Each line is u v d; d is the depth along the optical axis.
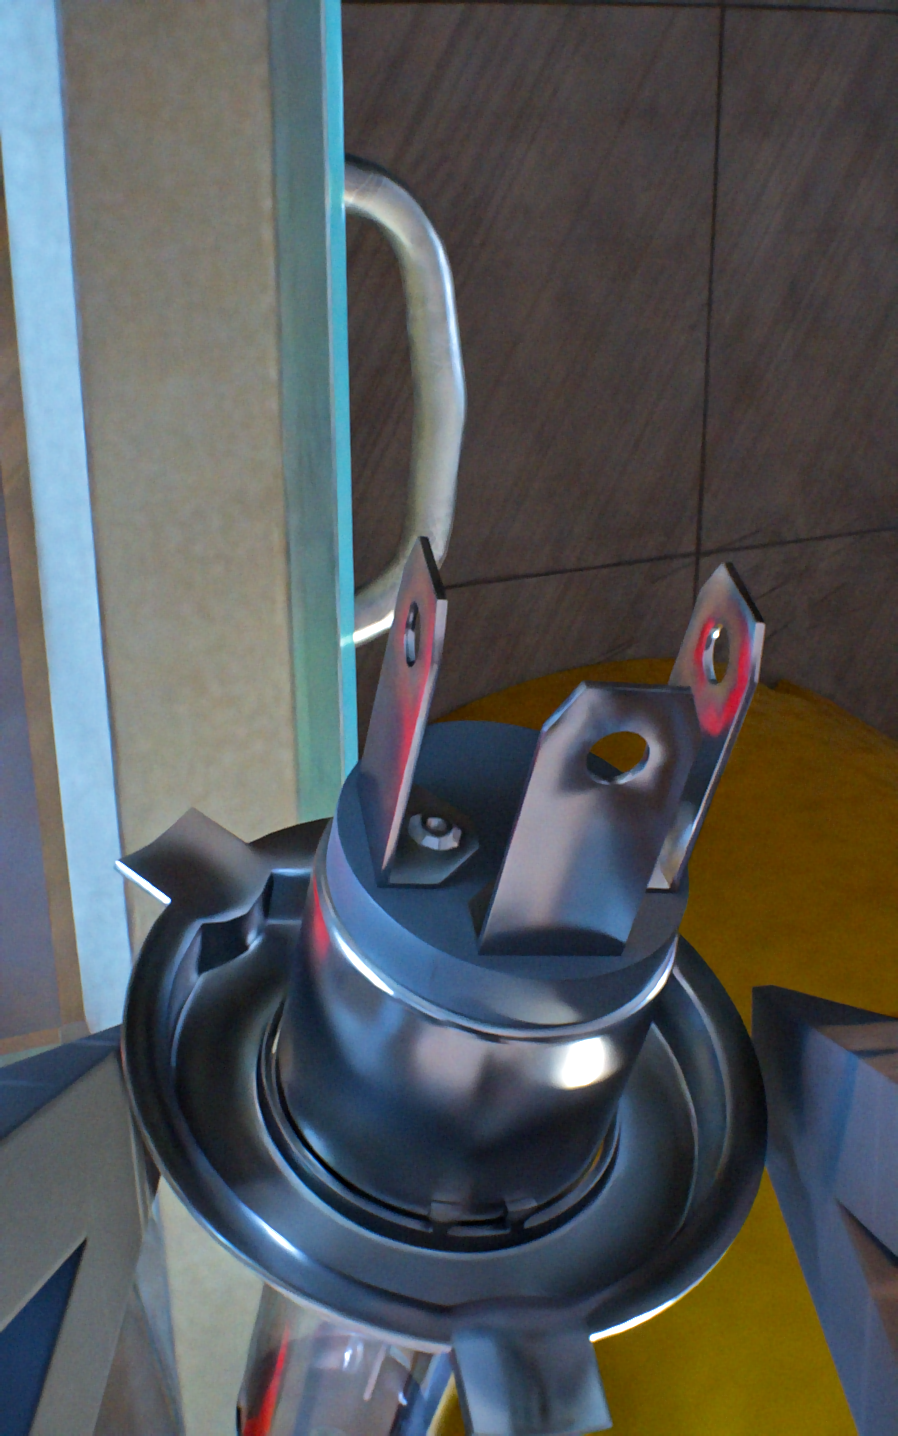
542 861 0.081
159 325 0.252
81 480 0.480
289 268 0.256
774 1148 0.107
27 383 0.572
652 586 1.430
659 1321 0.825
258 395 0.262
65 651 0.572
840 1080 0.093
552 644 1.412
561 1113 0.092
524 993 0.085
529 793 0.078
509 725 0.101
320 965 0.092
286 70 0.245
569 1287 0.096
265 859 0.113
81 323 0.247
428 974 0.086
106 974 0.597
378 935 0.087
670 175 1.297
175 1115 0.094
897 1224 0.084
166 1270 0.317
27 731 0.642
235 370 0.259
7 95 0.528
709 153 1.303
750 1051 0.108
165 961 0.103
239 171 0.248
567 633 1.414
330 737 0.289
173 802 0.282
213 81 0.241
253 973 0.110
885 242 1.397
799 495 1.457
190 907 0.107
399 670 0.084
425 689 0.079
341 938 0.089
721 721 0.086
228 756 0.283
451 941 0.085
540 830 0.080
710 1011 0.110
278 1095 0.101
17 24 0.487
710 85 1.282
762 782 1.203
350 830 0.090
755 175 1.326
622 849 0.082
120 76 0.236
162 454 0.259
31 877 0.665
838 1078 0.093
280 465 0.267
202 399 0.258
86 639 0.517
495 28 1.200
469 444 1.315
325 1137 0.096
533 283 1.286
